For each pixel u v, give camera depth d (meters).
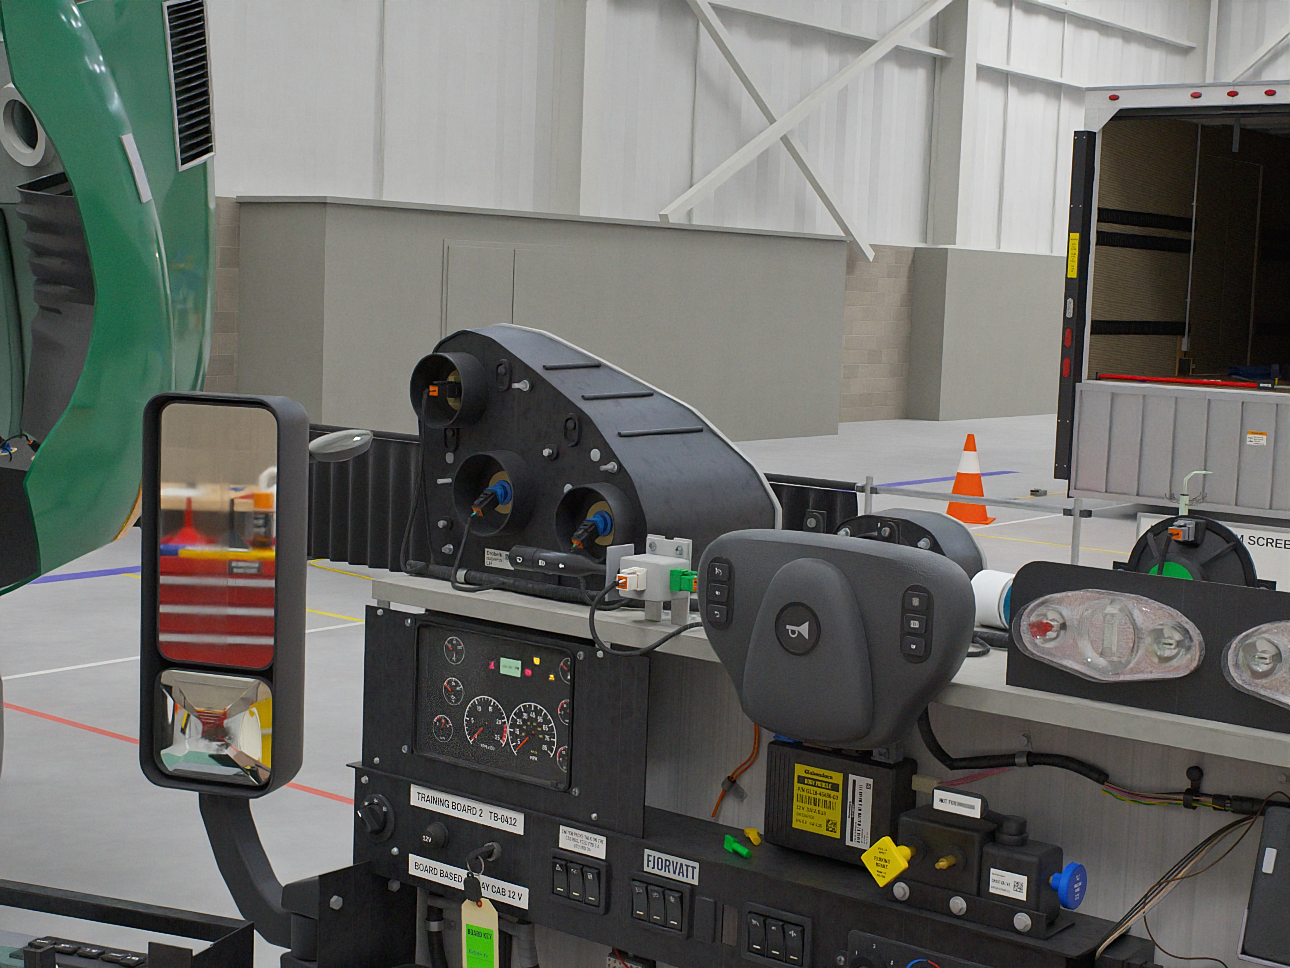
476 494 2.501
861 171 27.234
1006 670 1.929
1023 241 31.113
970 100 28.398
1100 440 16.491
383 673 2.445
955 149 28.538
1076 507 9.027
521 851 2.310
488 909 2.306
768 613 1.959
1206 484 15.932
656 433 2.433
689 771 2.298
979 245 29.964
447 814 2.383
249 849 2.595
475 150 21.090
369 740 2.468
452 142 20.856
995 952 1.920
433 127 20.551
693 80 23.977
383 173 19.979
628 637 2.189
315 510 12.256
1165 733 1.797
